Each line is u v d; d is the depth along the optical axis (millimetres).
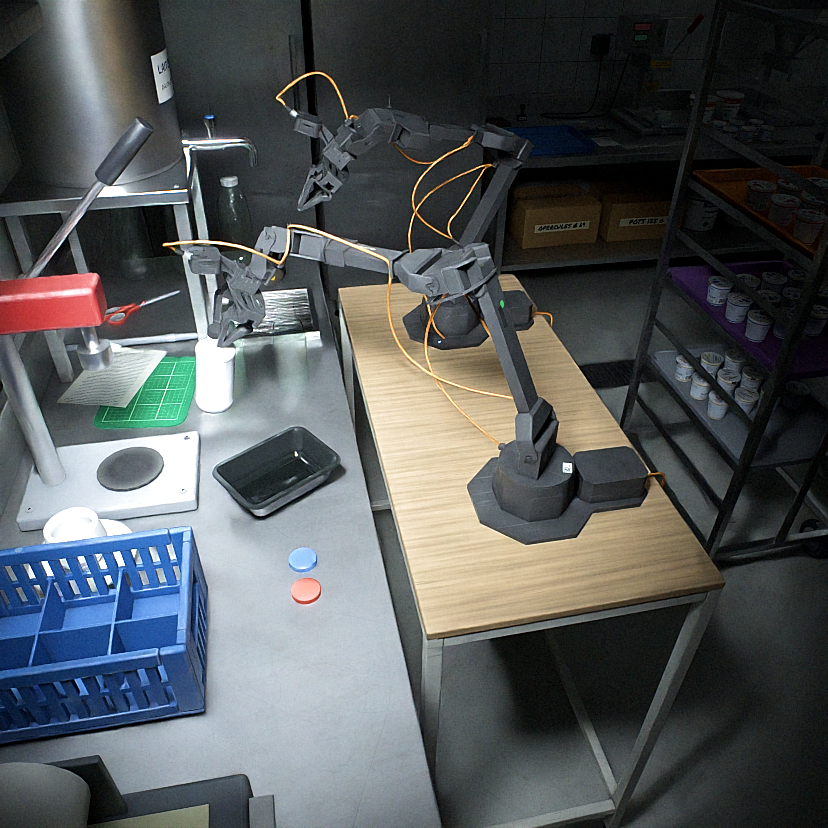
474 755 1758
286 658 953
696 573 1084
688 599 1080
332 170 1291
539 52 3480
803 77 3822
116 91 1199
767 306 1720
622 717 1841
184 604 851
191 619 907
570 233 3534
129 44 1181
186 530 947
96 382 1456
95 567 955
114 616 902
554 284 3769
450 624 1008
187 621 837
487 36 2756
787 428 2079
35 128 1211
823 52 3757
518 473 1136
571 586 1063
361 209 3078
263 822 701
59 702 816
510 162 1489
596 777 1716
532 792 1687
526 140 1438
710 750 1769
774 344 1880
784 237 1658
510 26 3381
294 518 1159
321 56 2682
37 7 975
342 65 2716
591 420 1384
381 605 1024
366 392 1451
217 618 1002
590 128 3350
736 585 2187
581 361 3181
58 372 1438
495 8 3320
